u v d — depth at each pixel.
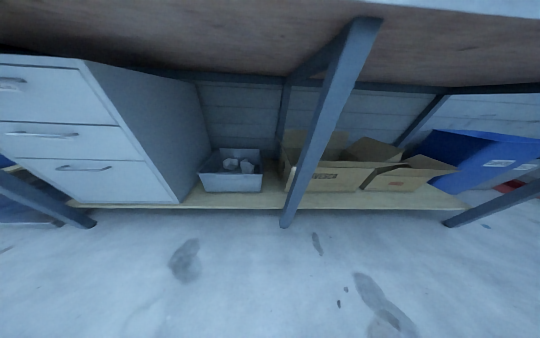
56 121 0.332
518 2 0.156
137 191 0.535
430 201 0.711
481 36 0.219
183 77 0.691
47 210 0.506
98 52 0.436
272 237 0.643
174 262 0.528
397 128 0.994
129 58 0.493
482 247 0.650
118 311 0.403
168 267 0.512
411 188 0.757
